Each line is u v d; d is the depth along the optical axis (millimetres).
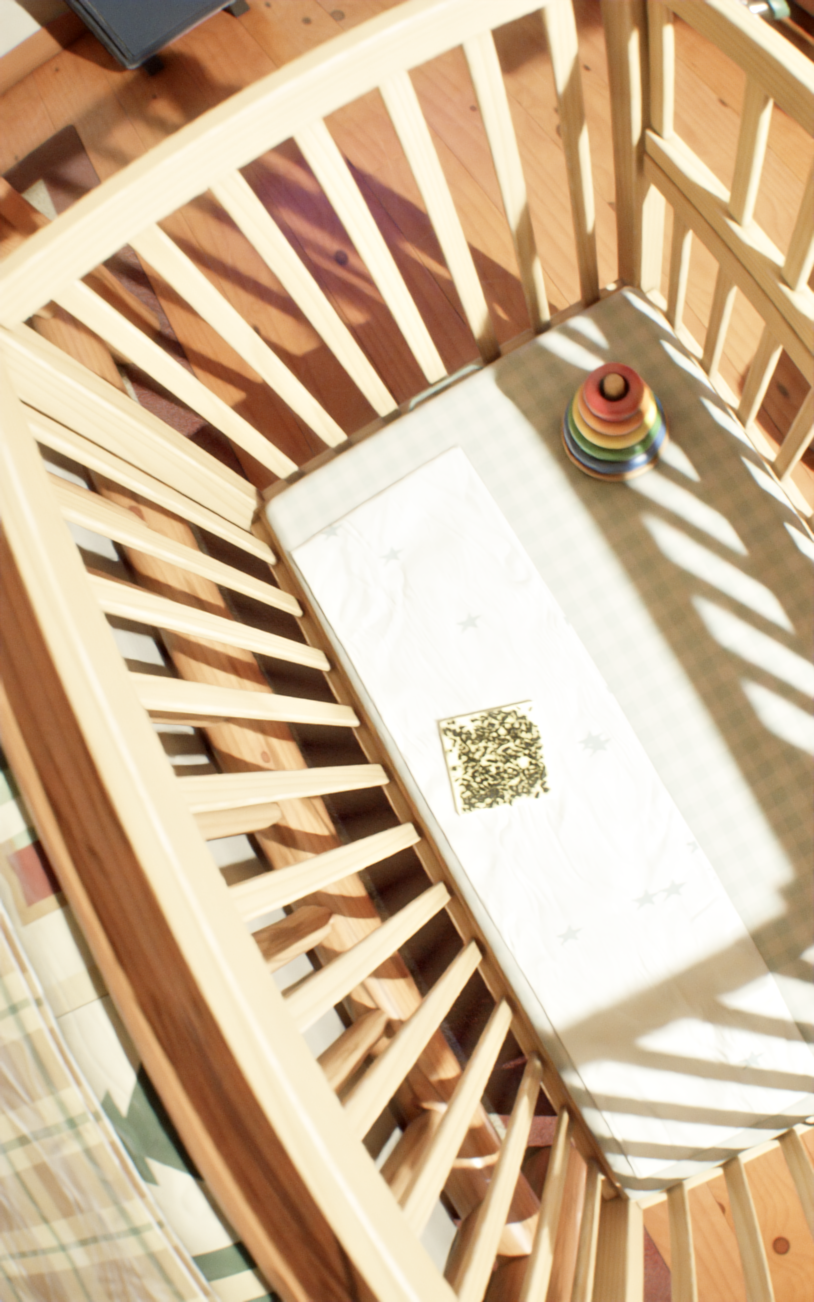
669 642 848
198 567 744
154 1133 649
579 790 852
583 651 867
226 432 854
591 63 1374
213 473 894
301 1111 409
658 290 977
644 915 822
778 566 829
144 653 1084
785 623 821
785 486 903
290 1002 476
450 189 1408
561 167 1364
